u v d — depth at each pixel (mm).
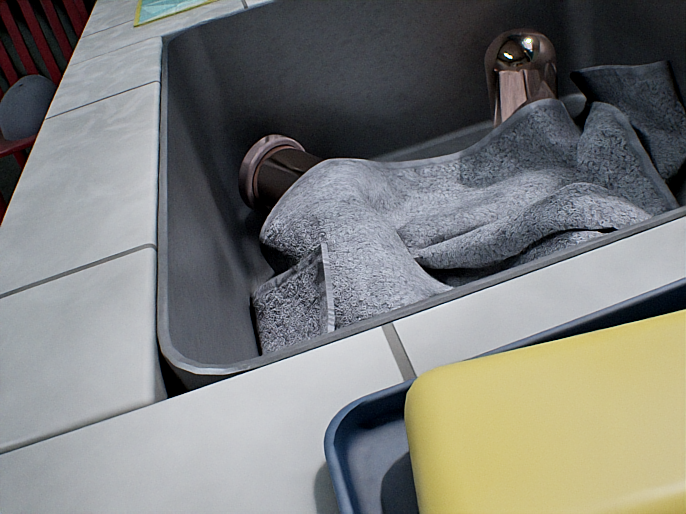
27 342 222
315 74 553
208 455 164
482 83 592
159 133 352
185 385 203
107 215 283
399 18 543
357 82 565
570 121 513
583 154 471
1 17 1885
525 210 377
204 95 535
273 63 539
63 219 290
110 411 186
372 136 596
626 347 124
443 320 183
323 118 575
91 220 283
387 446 150
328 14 528
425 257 434
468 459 113
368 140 597
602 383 119
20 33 1848
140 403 186
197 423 174
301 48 538
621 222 350
